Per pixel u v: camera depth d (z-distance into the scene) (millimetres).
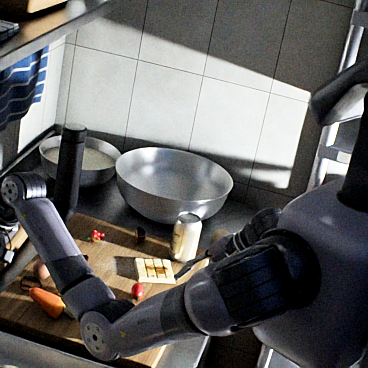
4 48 1299
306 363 1192
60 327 1607
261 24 2151
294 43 2148
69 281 1332
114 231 2011
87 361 1502
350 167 1186
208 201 2058
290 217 1142
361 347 1220
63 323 1621
